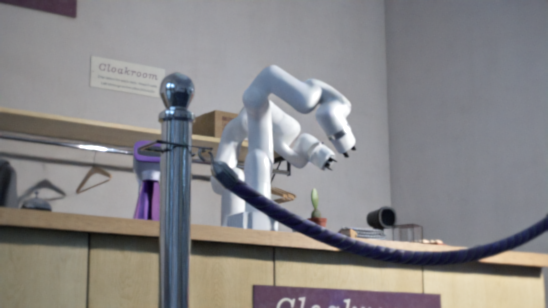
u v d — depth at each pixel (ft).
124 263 8.504
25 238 8.047
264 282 9.280
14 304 7.896
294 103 10.159
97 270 8.351
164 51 17.261
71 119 14.844
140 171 9.533
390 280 10.156
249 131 10.572
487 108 17.709
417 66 19.402
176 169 5.130
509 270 11.175
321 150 11.341
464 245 17.778
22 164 15.415
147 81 16.937
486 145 17.622
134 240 8.598
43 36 16.015
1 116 14.507
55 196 15.626
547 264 11.339
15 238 8.000
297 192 18.332
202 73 17.625
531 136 16.784
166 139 5.178
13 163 15.335
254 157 10.023
